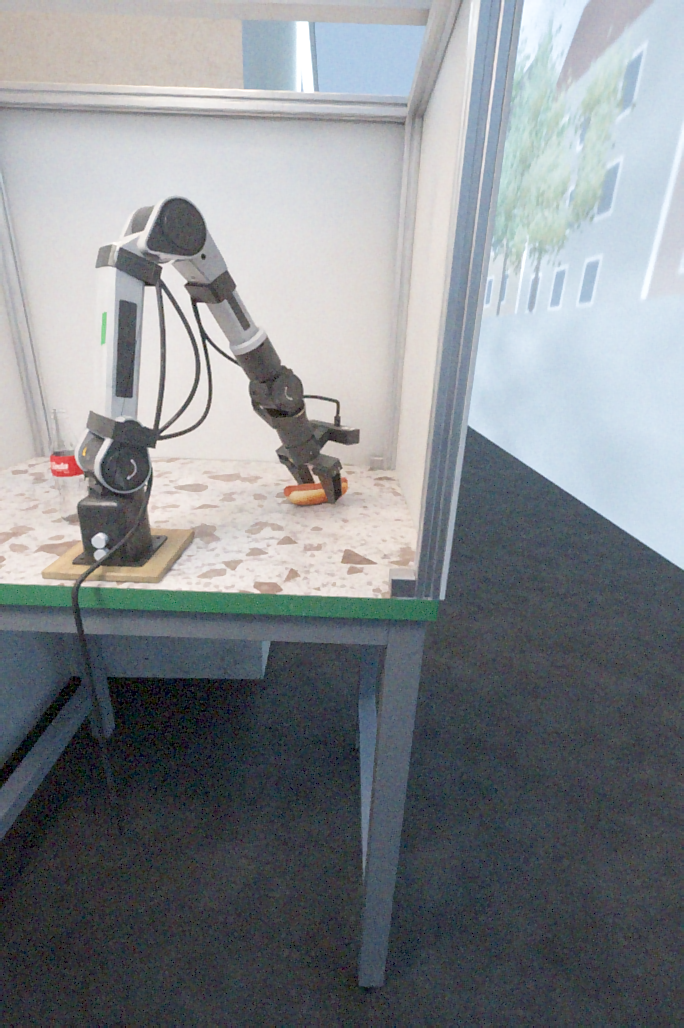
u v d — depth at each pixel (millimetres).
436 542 526
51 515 753
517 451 4922
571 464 3814
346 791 1255
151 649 1364
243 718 1480
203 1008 844
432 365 655
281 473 1024
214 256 572
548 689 1652
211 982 878
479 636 1933
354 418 1072
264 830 1149
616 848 1138
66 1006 840
